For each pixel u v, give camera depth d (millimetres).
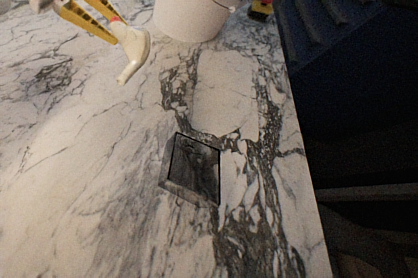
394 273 635
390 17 629
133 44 231
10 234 250
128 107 403
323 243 257
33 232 253
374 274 583
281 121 393
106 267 232
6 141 339
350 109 899
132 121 379
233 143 354
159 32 618
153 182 302
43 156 323
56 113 385
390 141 590
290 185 307
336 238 694
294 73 932
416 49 645
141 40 231
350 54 756
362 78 788
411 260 650
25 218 263
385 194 536
